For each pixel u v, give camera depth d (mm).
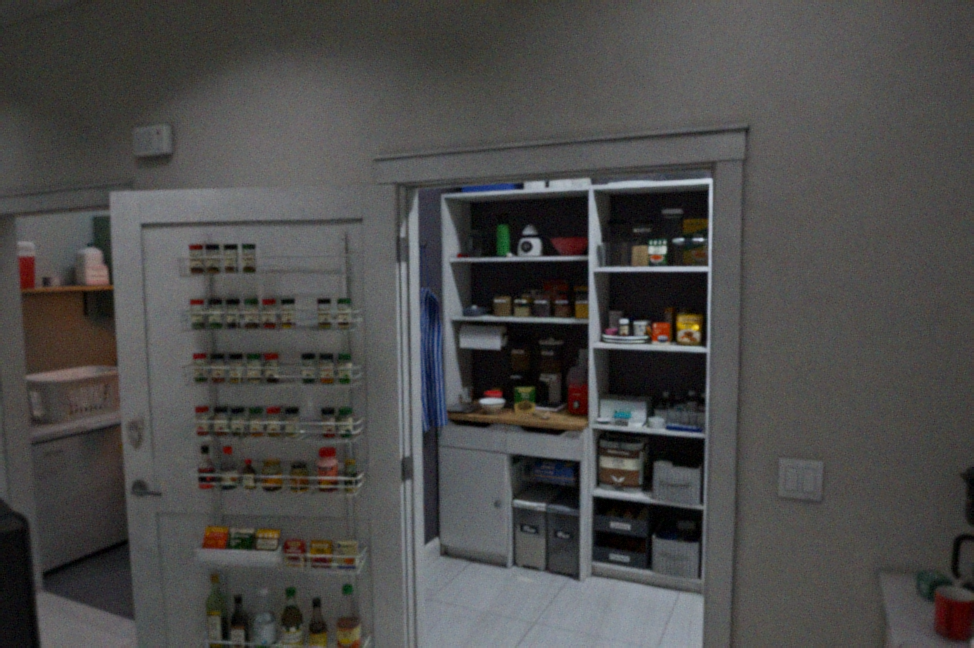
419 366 2578
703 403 3829
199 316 2393
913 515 1832
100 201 3058
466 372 4442
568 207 4156
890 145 1786
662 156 2019
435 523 4163
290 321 2333
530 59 2182
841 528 1911
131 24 2917
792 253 1909
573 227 4153
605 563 3878
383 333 2419
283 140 2619
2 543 1812
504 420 3926
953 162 1730
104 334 4871
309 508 2498
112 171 3036
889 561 1865
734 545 2039
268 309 2364
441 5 2297
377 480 2466
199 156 2807
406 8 2353
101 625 3367
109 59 2991
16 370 3595
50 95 3180
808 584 1959
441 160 2323
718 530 2040
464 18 2266
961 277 1743
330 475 2386
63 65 3125
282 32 2582
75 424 4060
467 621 3427
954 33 1704
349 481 2390
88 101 3070
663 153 2017
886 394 1838
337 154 2520
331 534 2508
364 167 2475
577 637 3265
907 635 1534
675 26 1989
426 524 4064
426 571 4004
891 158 1788
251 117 2676
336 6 2471
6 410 3552
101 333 4849
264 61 2628
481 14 2239
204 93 2770
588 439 3848
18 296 3595
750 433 1995
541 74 2171
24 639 1858
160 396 2519
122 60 2957
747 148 1936
